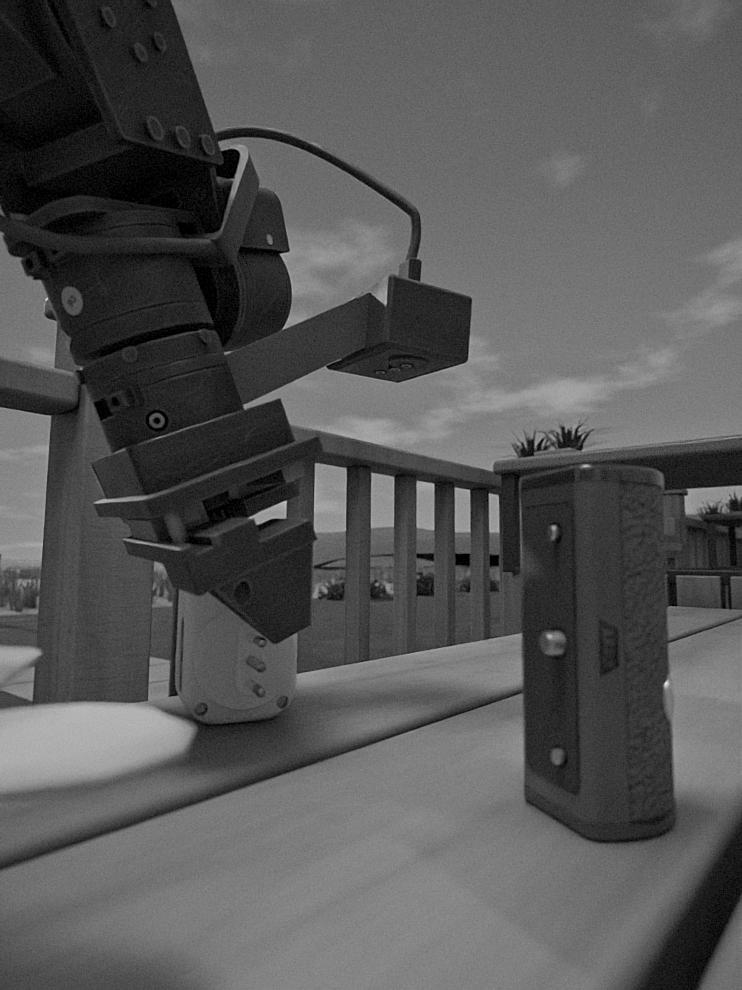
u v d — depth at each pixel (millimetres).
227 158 287
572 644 165
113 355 228
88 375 236
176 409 234
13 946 113
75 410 677
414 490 1159
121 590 680
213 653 258
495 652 484
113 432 239
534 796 178
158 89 227
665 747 165
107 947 112
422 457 1152
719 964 110
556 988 103
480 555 1339
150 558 232
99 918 122
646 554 167
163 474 217
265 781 198
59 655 651
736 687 355
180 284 238
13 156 252
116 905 126
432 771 208
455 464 1239
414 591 1140
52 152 235
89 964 108
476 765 215
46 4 196
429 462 1169
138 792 187
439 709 299
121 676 674
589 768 158
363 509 1044
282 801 181
